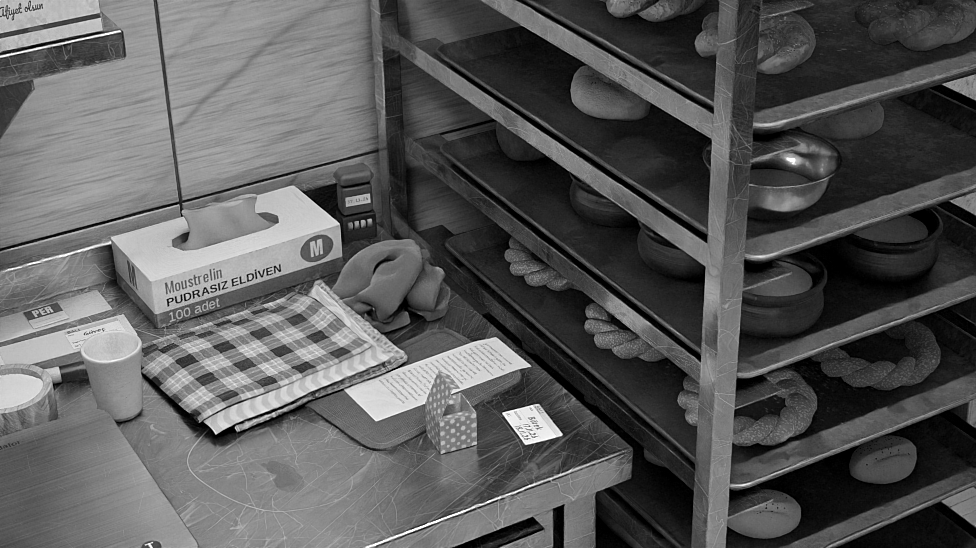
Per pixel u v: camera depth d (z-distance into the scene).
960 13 1.591
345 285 1.837
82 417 1.637
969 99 1.779
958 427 1.938
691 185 1.660
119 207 1.923
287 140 2.000
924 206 1.578
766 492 1.792
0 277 1.842
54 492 1.532
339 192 1.962
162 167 1.930
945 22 1.584
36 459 1.578
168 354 1.748
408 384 1.712
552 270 1.970
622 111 1.780
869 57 1.605
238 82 1.933
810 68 1.585
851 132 1.728
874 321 1.674
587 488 1.607
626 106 1.777
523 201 1.914
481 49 1.960
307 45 1.959
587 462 1.597
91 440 1.603
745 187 1.427
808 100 1.521
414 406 1.677
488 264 2.048
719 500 1.590
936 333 1.882
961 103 1.791
